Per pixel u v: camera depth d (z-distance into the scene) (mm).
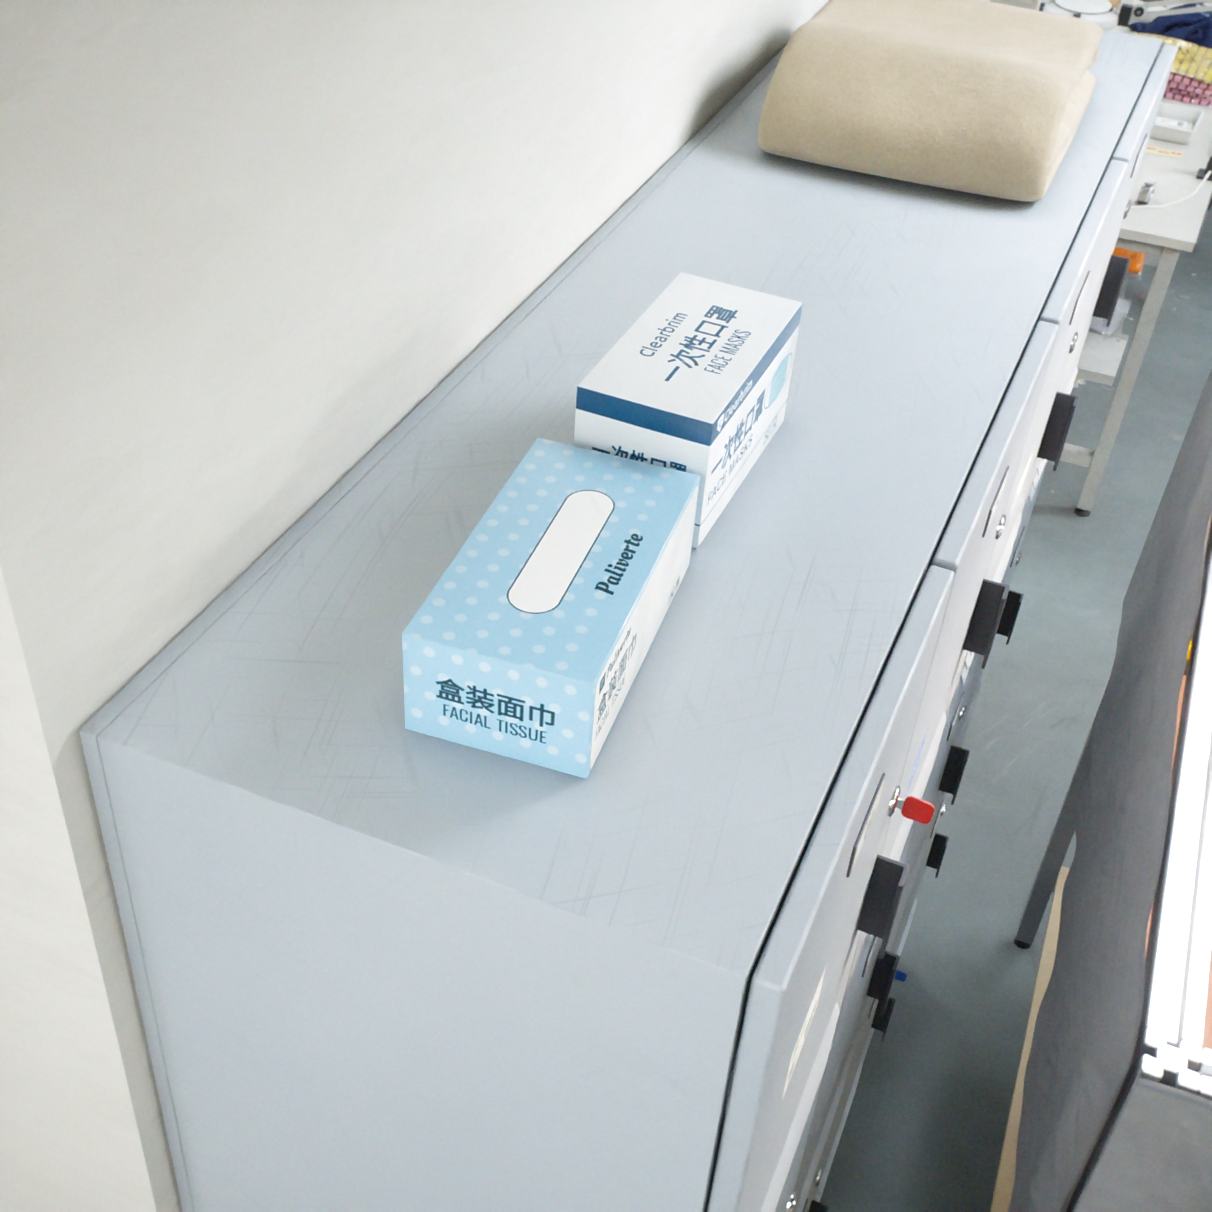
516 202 1215
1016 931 3078
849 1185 2627
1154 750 1489
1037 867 3215
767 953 769
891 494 1091
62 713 847
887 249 1400
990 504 1174
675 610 973
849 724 900
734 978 757
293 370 967
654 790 848
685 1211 903
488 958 832
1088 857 1877
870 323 1288
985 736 3517
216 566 951
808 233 1416
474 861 800
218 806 849
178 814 869
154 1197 1149
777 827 833
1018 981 2983
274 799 826
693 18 1482
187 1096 1075
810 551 1032
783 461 1116
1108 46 1854
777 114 1508
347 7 904
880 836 1137
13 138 684
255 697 887
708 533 1041
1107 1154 1174
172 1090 1079
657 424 978
